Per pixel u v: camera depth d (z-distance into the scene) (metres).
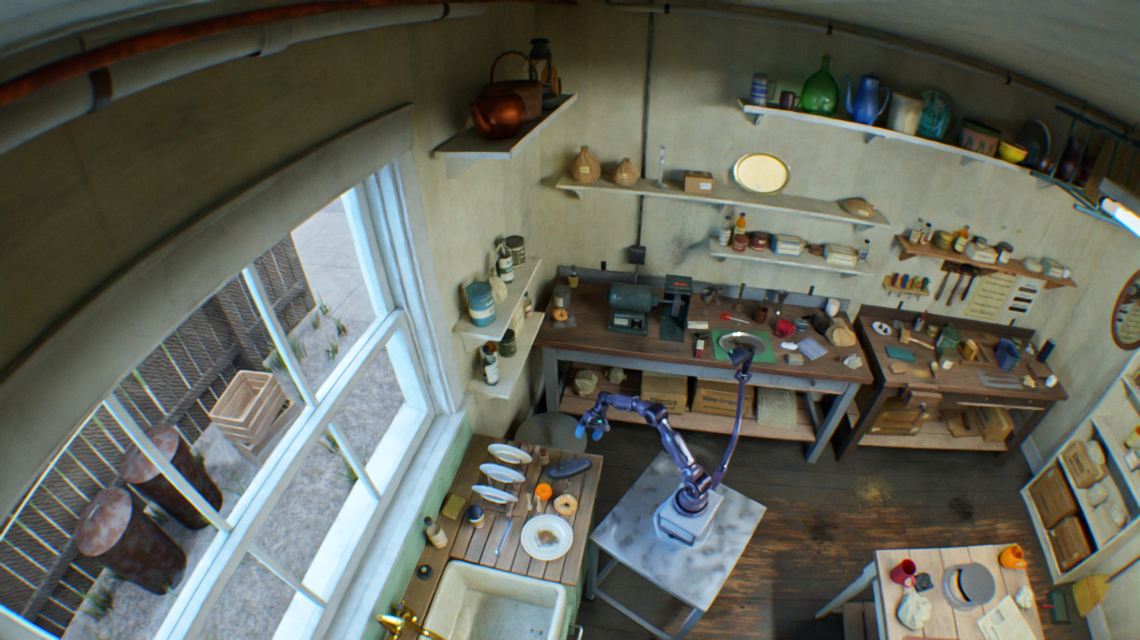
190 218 0.588
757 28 1.944
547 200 2.805
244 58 0.618
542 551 1.578
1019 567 1.288
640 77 2.240
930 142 1.796
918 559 1.493
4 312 0.288
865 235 2.465
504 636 1.535
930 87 1.848
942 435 2.692
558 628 1.364
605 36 2.140
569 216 2.843
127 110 0.427
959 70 1.734
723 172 2.463
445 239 1.585
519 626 1.572
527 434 2.508
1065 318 2.326
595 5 2.047
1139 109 0.515
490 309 1.715
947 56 1.611
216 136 0.607
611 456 2.997
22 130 0.214
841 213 2.266
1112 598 1.288
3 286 0.284
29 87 0.184
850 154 2.208
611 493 2.764
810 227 2.531
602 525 1.716
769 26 1.922
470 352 1.952
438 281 1.574
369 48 0.965
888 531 2.356
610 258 2.968
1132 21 0.127
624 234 2.841
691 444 3.057
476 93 1.636
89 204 0.400
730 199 2.351
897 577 1.413
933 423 2.792
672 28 2.045
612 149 2.524
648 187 2.463
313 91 0.819
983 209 2.131
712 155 2.418
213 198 0.630
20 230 0.301
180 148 0.540
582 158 2.427
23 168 0.289
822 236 2.545
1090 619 1.390
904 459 2.789
